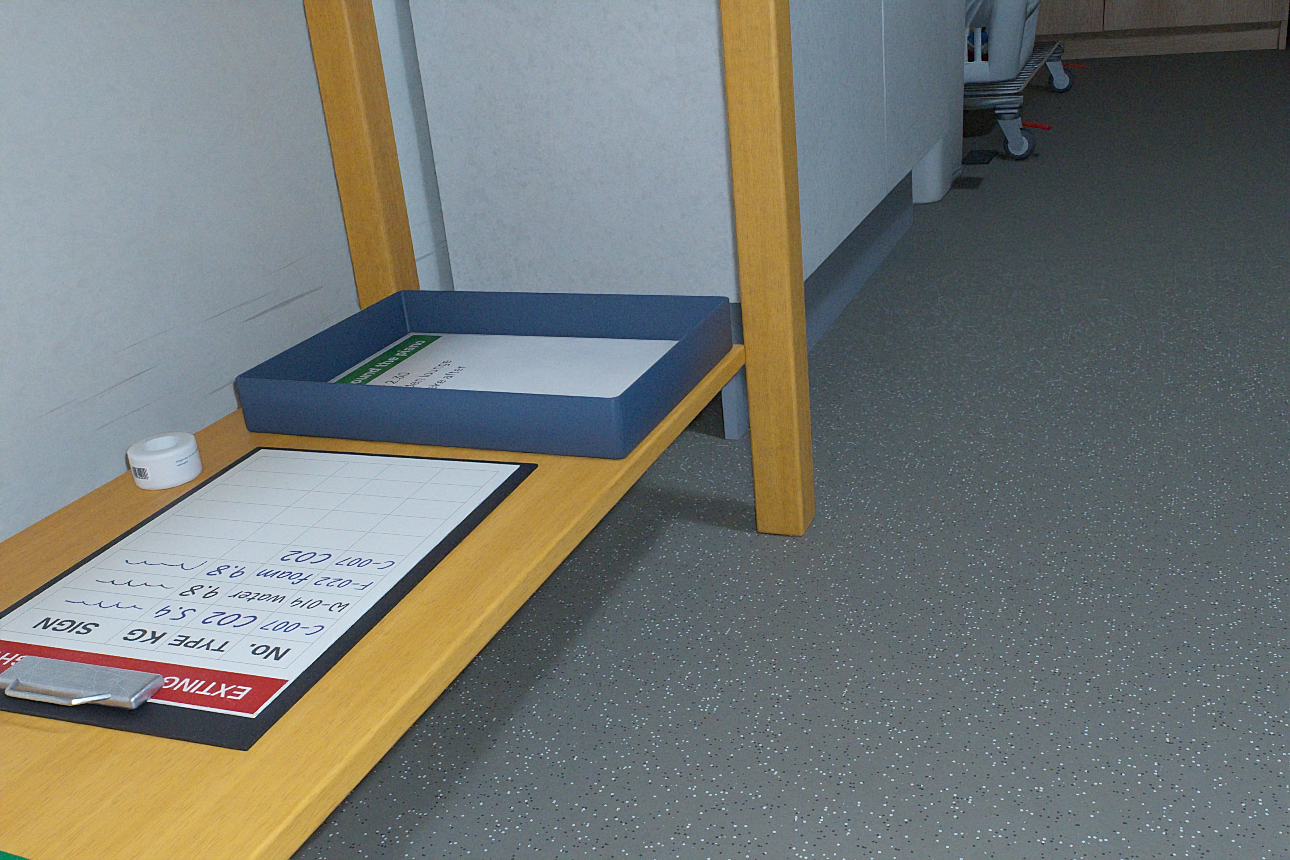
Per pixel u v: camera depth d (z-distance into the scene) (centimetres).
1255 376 134.4
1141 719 81.8
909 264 188.5
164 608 70.0
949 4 217.2
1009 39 257.5
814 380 146.2
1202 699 83.1
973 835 73.2
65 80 91.2
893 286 178.6
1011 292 170.6
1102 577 98.8
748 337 104.4
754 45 95.0
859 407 137.0
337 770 55.5
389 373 104.2
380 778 83.7
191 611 69.3
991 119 300.4
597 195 127.2
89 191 93.7
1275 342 143.3
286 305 115.3
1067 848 71.5
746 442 130.9
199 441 95.7
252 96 109.5
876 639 93.6
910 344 154.7
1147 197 213.3
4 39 86.3
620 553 110.4
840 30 137.0
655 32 118.4
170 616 69.0
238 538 77.6
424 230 135.7
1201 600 94.3
